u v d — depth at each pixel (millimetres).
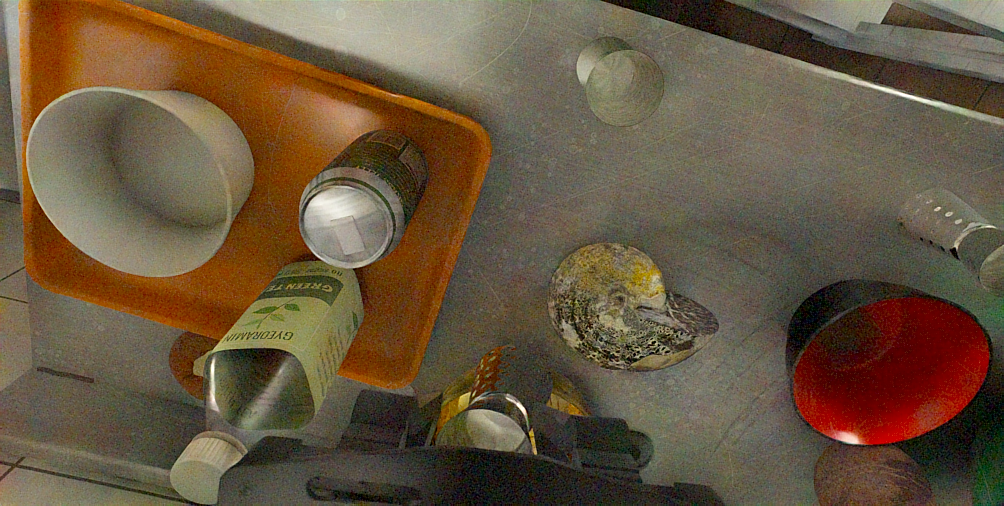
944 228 416
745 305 497
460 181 456
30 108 426
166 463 508
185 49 430
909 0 391
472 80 431
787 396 533
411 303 509
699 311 474
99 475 514
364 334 525
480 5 410
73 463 500
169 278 511
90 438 511
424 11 413
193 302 513
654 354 457
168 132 449
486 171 430
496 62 425
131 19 417
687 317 462
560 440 222
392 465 161
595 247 456
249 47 400
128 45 430
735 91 425
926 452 551
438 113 412
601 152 449
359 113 443
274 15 419
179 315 501
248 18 421
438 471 161
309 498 161
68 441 503
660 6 1069
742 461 567
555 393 465
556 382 482
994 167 438
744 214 463
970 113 424
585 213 470
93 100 402
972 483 518
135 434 526
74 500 490
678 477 580
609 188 460
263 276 506
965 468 557
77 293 490
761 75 419
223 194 468
